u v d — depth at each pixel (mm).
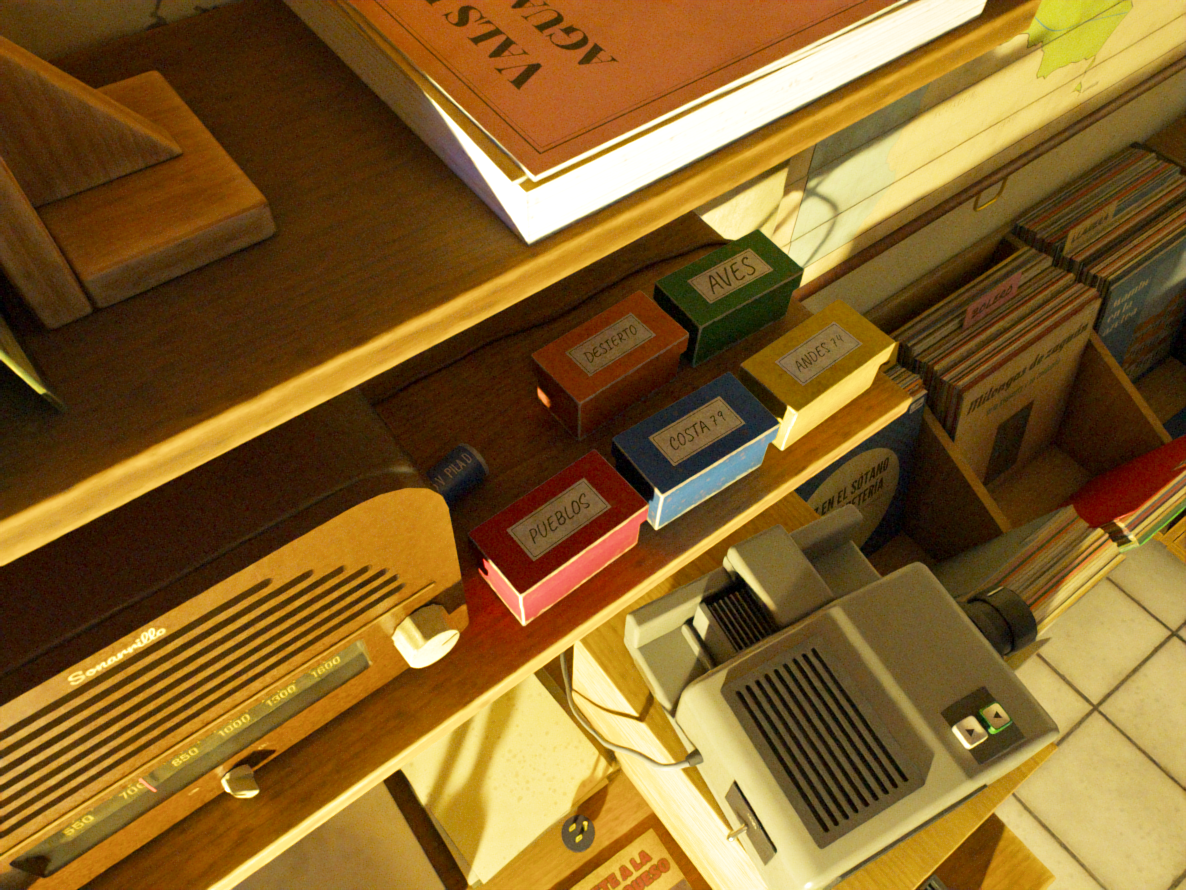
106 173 413
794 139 501
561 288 890
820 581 874
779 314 868
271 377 387
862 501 1441
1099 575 1219
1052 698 2016
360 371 408
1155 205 1610
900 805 760
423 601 609
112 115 398
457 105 434
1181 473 1264
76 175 405
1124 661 2070
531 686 1109
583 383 750
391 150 469
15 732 442
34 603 450
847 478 1367
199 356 391
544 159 414
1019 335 1432
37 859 555
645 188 460
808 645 828
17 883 535
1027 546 1193
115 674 458
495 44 459
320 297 412
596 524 677
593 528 675
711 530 747
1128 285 1528
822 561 982
